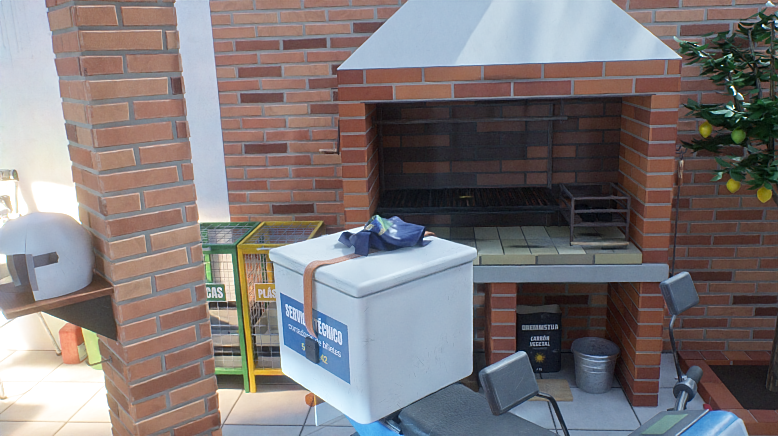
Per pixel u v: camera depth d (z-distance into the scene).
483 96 2.900
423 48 2.908
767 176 2.807
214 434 2.365
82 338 3.891
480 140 3.426
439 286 1.830
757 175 2.814
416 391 1.841
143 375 2.157
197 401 2.301
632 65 2.819
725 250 3.589
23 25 3.597
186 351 2.240
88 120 1.939
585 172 3.424
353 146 3.002
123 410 2.256
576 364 3.382
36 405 3.420
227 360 3.447
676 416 1.310
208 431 2.353
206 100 3.617
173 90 2.066
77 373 3.756
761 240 3.565
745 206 3.524
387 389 1.764
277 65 3.545
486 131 3.413
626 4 3.328
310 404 3.341
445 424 1.715
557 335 3.519
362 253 1.853
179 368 2.239
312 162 3.660
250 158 3.678
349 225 3.096
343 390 1.776
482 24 2.908
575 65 2.837
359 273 1.717
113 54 1.936
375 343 1.707
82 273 2.024
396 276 1.712
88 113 1.921
